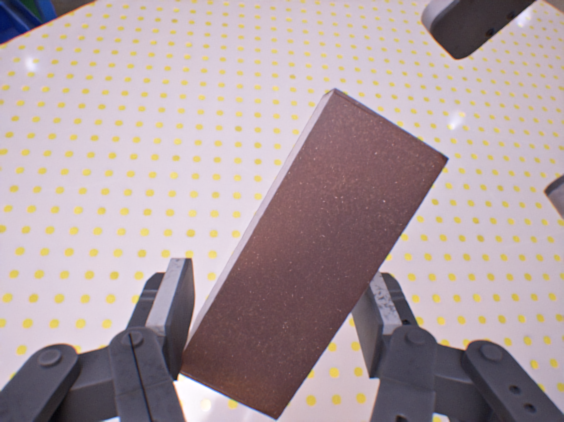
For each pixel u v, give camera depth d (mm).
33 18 995
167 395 85
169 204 527
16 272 461
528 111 701
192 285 147
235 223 527
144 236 503
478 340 109
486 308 519
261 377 130
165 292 124
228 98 622
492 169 628
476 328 505
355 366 465
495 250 561
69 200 511
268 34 700
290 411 434
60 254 478
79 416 101
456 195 596
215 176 556
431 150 115
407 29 759
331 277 122
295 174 115
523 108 703
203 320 125
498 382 96
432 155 115
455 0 101
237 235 520
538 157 654
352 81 675
